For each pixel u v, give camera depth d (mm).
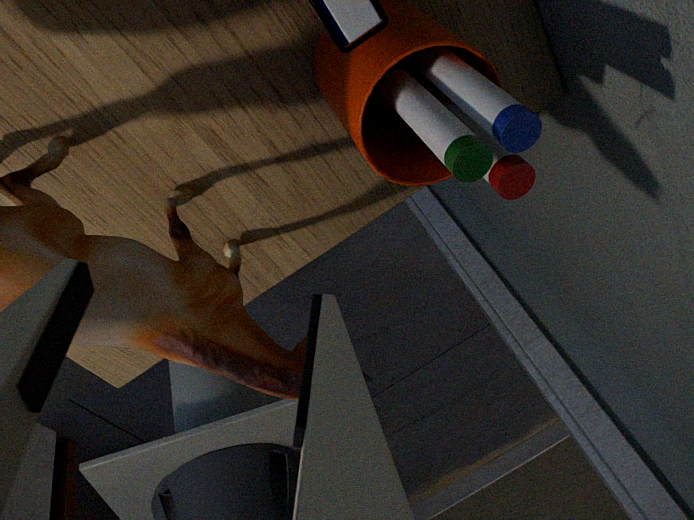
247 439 813
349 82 276
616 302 637
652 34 261
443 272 1803
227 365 254
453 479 2580
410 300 1832
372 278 1731
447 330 1968
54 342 116
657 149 327
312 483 96
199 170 349
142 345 257
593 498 2291
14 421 107
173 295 259
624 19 275
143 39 298
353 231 409
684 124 284
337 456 101
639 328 613
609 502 2253
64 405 1673
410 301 1834
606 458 794
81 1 279
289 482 815
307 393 114
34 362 110
